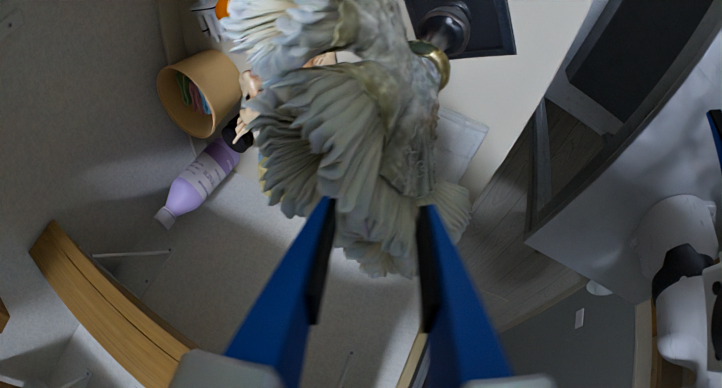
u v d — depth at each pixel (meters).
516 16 0.251
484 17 0.252
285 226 0.629
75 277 0.272
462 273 0.058
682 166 0.285
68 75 0.269
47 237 0.288
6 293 0.231
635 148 0.316
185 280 0.521
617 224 0.411
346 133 0.091
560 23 0.234
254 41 0.082
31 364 0.273
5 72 0.168
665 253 0.302
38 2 0.169
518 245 1.718
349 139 0.091
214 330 0.478
